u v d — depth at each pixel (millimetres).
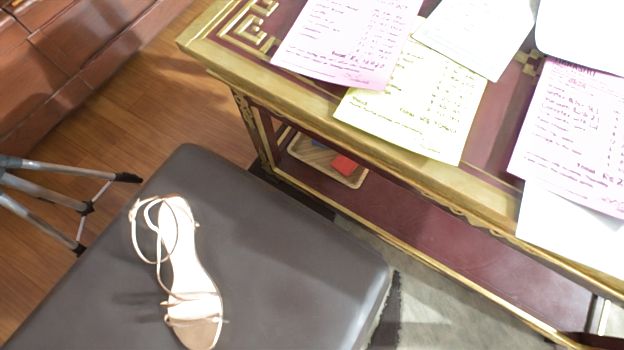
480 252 819
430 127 390
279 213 537
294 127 556
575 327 755
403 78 420
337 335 468
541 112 402
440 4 473
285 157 914
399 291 883
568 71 428
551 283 793
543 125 394
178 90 1138
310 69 422
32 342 457
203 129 1078
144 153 1040
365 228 867
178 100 1121
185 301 470
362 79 403
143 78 1155
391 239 820
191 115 1099
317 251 513
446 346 833
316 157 909
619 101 410
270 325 469
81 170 801
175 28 1250
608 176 366
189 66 1180
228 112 1106
